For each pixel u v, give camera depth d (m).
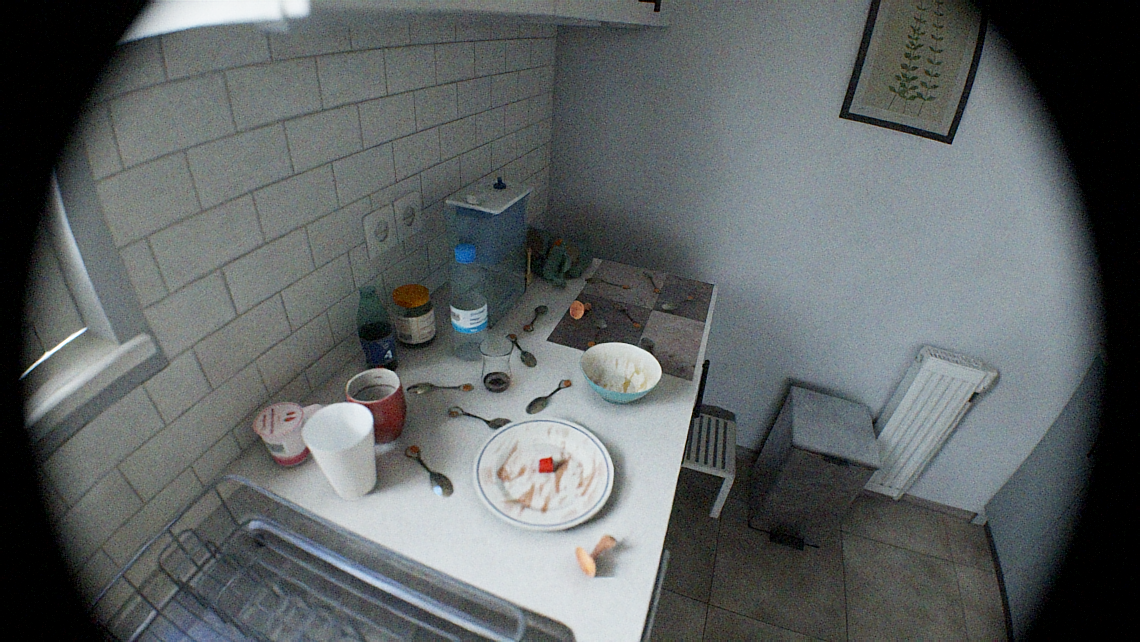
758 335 1.613
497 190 0.918
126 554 0.508
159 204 0.465
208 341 0.572
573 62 1.337
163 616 0.452
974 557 1.572
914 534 1.657
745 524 1.673
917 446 1.507
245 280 0.604
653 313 1.059
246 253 0.594
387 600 0.523
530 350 0.918
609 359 0.854
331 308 0.779
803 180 1.298
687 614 1.399
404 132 0.828
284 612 0.497
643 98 1.329
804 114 1.205
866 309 1.430
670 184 1.440
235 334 0.611
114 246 0.434
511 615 0.516
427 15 0.408
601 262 1.253
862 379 1.561
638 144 1.407
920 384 1.388
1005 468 1.527
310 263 0.708
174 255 0.499
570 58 1.334
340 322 0.809
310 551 0.560
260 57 0.524
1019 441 1.454
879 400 1.579
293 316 0.704
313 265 0.715
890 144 1.165
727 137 1.309
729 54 1.190
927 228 1.239
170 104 0.440
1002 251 1.186
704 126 1.314
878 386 1.552
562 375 0.864
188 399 0.563
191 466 0.587
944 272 1.282
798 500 1.505
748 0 1.103
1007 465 1.518
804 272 1.440
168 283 0.501
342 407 0.611
